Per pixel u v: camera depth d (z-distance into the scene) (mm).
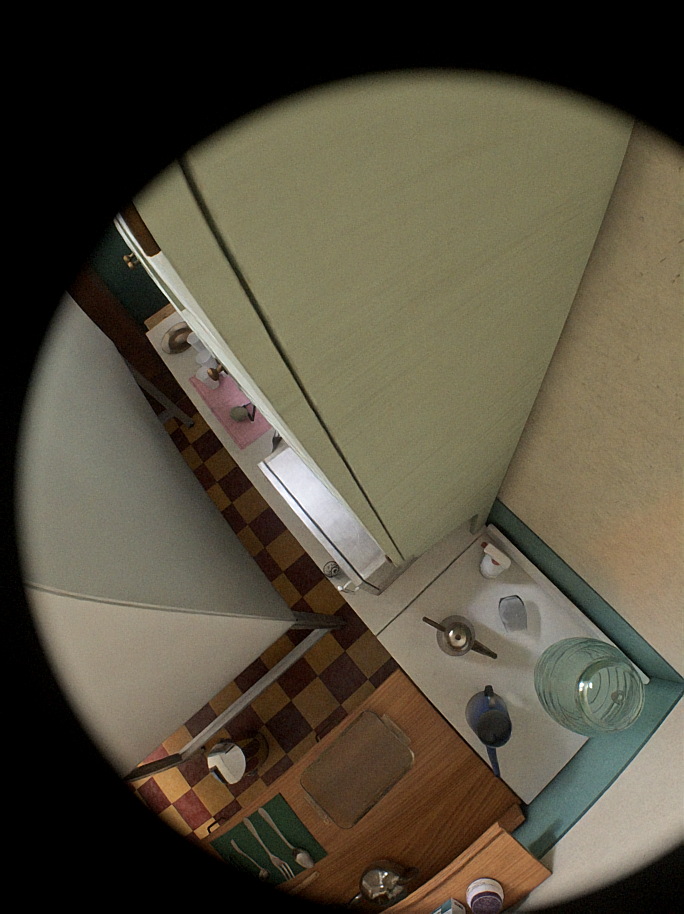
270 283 143
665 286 314
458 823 990
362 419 267
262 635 1113
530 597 1196
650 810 620
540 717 1073
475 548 1254
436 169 156
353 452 291
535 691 1099
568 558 942
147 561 687
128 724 826
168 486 1101
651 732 837
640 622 858
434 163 153
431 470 459
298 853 947
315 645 1990
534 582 1212
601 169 242
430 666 1130
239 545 1328
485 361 347
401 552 662
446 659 1136
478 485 730
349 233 152
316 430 241
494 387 412
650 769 728
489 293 267
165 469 1188
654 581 685
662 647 851
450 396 346
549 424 613
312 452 255
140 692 766
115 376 1377
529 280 294
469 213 192
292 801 1012
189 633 758
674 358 358
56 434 656
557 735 1054
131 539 688
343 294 175
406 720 1095
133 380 1625
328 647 1986
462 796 1017
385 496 409
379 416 281
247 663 1200
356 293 180
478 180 178
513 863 667
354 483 336
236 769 1551
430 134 139
